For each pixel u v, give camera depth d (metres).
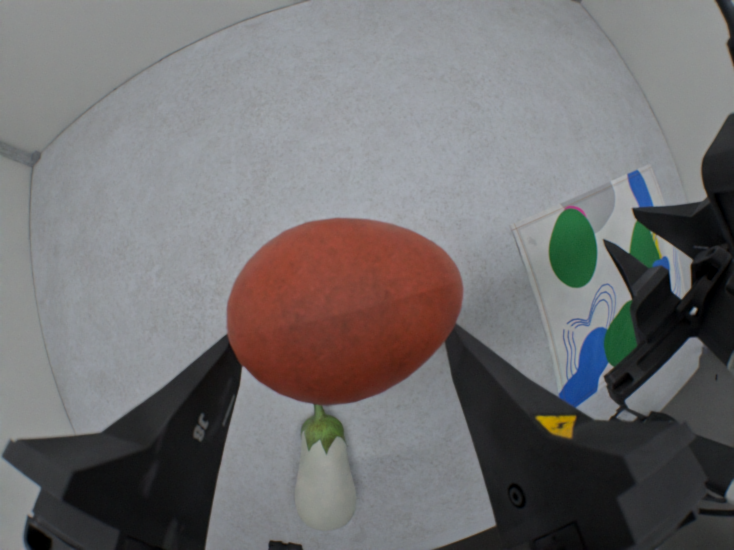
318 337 0.063
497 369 0.074
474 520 0.319
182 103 0.346
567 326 0.331
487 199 0.341
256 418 0.327
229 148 0.342
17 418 0.206
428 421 0.328
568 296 0.333
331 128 0.344
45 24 0.140
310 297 0.064
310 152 0.342
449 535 0.320
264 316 0.066
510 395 0.063
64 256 0.334
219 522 0.316
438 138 0.344
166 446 0.050
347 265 0.068
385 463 0.325
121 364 0.328
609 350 0.329
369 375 0.069
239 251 0.336
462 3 0.359
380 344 0.066
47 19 0.136
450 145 0.344
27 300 0.308
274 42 0.351
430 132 0.345
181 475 0.053
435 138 0.344
